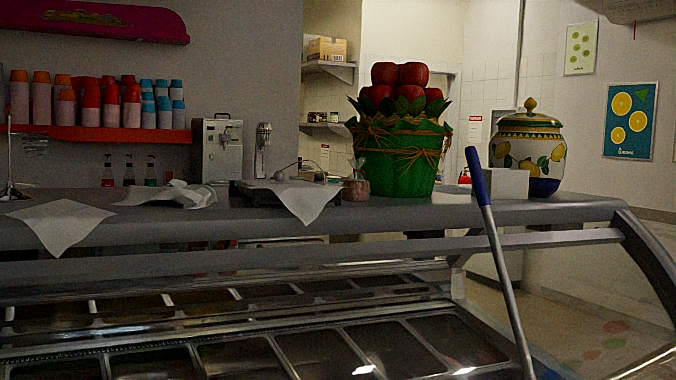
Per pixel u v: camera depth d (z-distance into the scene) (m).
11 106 3.386
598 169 4.974
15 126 3.362
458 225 1.462
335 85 6.494
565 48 5.262
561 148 1.802
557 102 5.359
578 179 5.160
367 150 1.546
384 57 6.126
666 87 4.425
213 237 1.199
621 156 4.767
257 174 4.008
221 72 4.056
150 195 1.282
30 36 3.536
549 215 1.588
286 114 4.292
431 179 1.573
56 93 3.506
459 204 1.480
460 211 1.459
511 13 5.881
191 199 1.209
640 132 4.614
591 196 1.781
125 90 3.601
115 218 1.117
